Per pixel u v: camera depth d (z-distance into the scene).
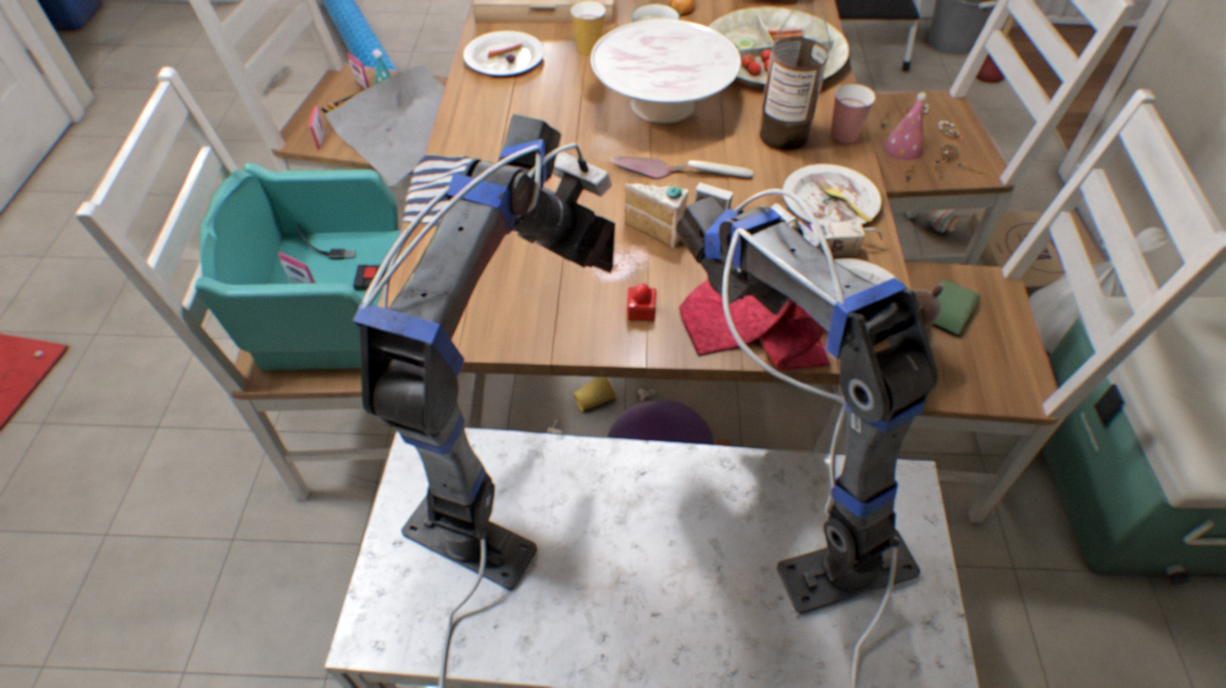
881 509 0.968
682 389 2.126
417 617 1.059
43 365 2.154
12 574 1.796
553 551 1.118
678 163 1.542
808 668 1.018
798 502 1.168
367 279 1.588
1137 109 1.409
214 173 1.551
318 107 2.158
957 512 1.899
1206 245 1.195
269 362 1.557
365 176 1.588
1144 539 1.652
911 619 1.059
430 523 1.124
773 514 1.155
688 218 1.047
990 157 2.032
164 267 1.367
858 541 0.989
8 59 2.562
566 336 1.265
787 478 1.193
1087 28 3.299
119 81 3.037
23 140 2.635
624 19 1.883
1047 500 1.920
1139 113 1.400
